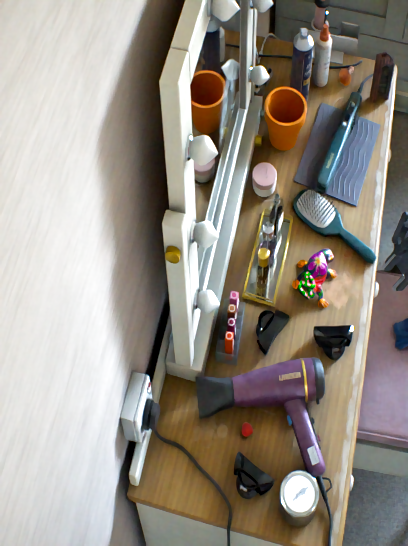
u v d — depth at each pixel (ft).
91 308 3.846
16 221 2.742
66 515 3.941
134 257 4.563
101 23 3.309
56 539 3.822
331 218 6.013
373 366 6.563
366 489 7.632
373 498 7.586
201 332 5.455
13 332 2.873
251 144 6.237
